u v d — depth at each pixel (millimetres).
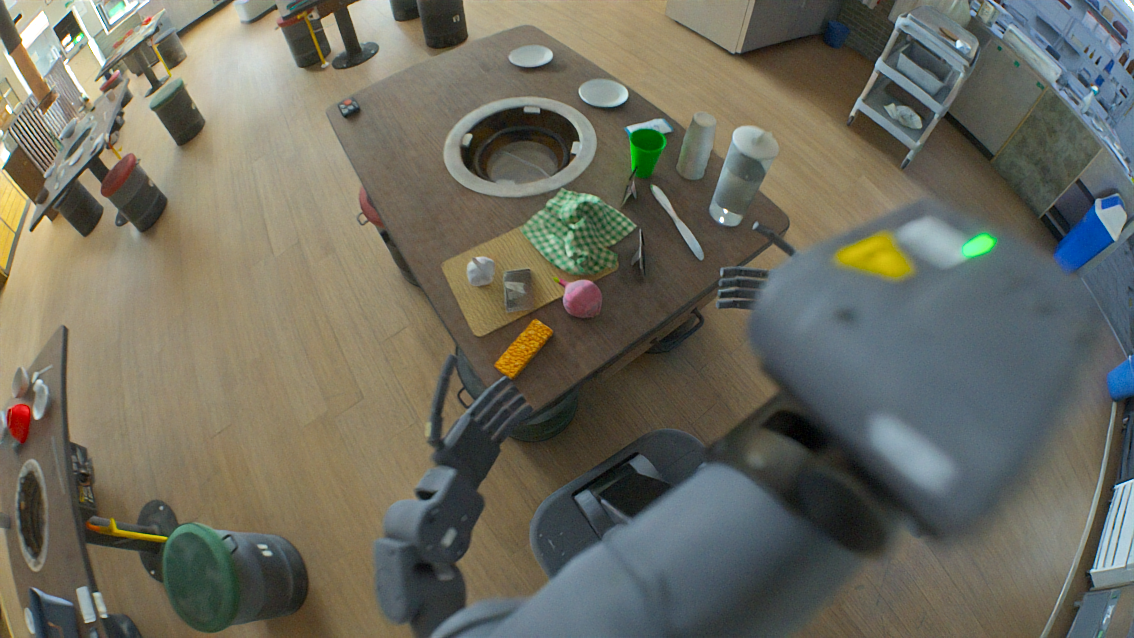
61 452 589
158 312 1594
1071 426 1386
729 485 183
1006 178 2266
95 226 1898
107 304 1603
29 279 1682
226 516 1212
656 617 143
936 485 73
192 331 1557
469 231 924
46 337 1461
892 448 86
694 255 908
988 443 64
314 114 2243
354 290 1672
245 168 2043
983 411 68
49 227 1955
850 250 124
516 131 1160
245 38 3013
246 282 1683
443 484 496
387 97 1163
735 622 139
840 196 1997
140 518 1118
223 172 2041
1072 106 1420
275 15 3213
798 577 147
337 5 1772
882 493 110
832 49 2827
